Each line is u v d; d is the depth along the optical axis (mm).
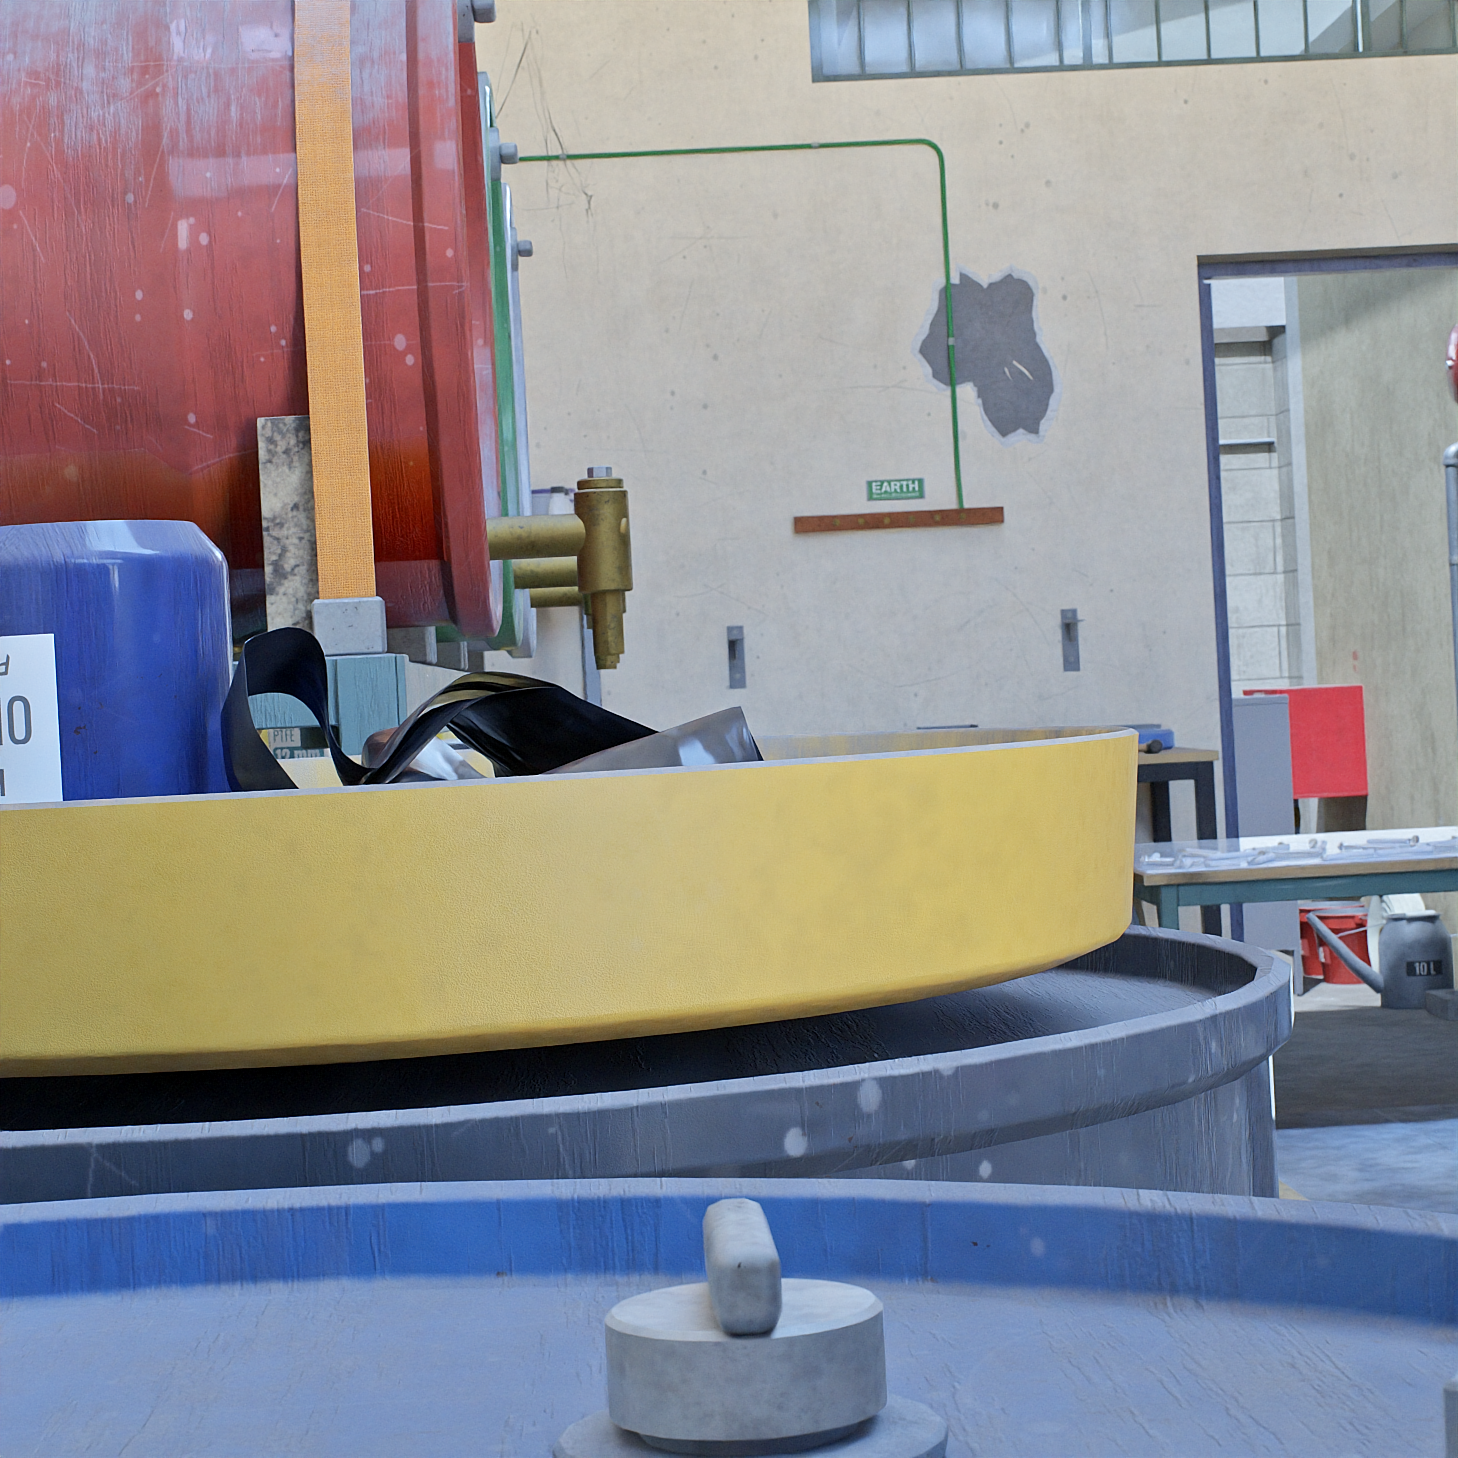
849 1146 709
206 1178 669
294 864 712
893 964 776
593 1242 561
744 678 7490
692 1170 692
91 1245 569
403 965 717
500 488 1752
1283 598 12581
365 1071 910
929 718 7513
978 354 7508
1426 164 7548
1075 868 842
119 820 710
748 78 7482
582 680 7479
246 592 1515
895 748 1110
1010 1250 531
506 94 7460
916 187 7500
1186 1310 511
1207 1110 818
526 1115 679
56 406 1434
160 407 1433
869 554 7504
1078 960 1089
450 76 1429
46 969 715
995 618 7517
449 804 717
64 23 1450
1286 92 7534
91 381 1430
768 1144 699
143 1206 571
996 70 7591
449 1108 679
